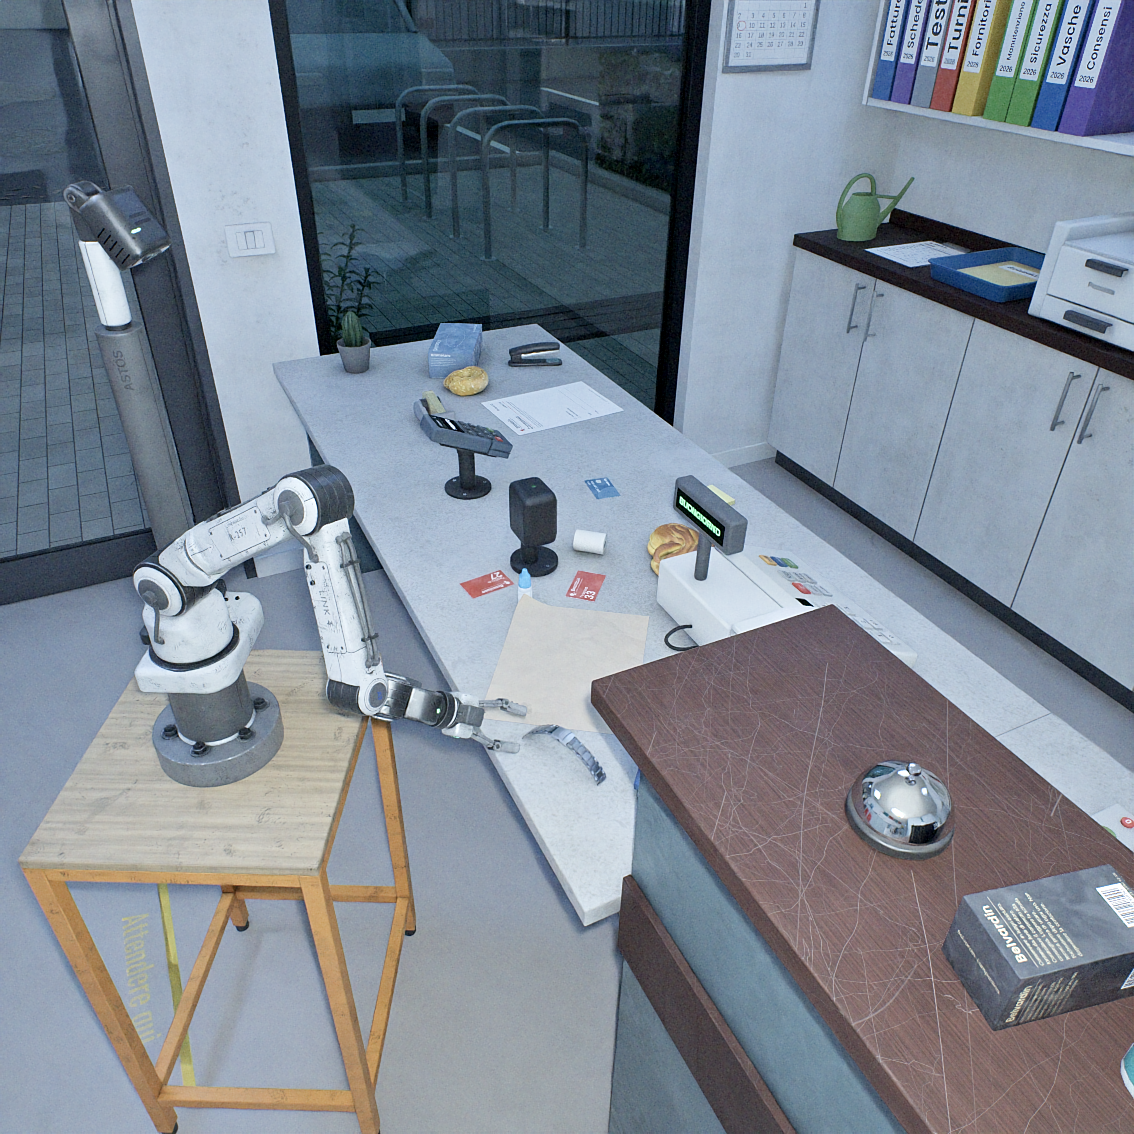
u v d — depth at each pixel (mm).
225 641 1162
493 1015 1719
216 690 1155
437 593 1595
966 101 2536
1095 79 2203
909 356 2776
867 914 663
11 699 2416
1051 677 2558
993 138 2820
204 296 2399
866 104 2866
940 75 2592
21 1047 1655
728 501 1861
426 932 1862
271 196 2346
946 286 2614
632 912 1061
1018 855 709
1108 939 580
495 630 1510
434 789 2180
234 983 1764
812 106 2917
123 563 2849
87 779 1224
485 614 1546
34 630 2660
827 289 3030
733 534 1346
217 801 1196
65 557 2757
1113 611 2356
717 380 3334
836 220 2990
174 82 2127
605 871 1117
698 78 2765
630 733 816
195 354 2484
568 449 2066
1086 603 2423
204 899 1918
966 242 2965
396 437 2103
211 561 1038
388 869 1988
